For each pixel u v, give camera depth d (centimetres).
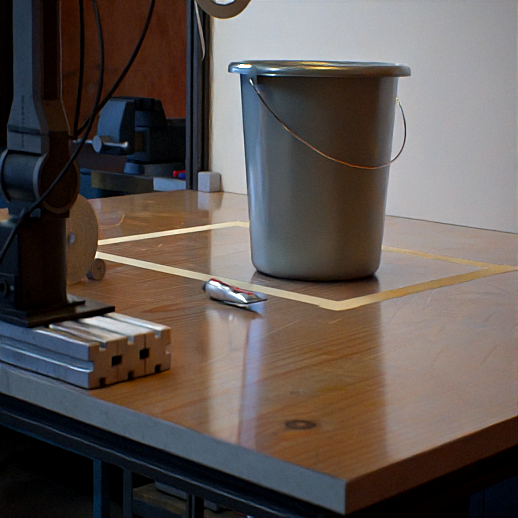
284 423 125.7
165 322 167.4
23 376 141.8
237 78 294.6
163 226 247.0
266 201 196.1
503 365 149.1
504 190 247.3
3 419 146.9
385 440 121.1
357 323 168.9
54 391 138.0
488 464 128.7
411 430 124.3
